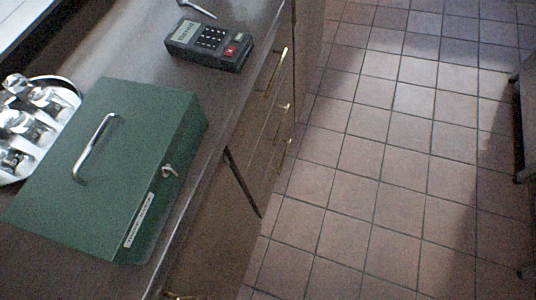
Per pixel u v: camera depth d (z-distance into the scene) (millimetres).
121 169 384
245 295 1167
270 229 1282
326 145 1452
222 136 500
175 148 413
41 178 391
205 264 642
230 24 632
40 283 409
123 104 438
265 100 777
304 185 1363
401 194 1294
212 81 557
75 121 432
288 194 1350
